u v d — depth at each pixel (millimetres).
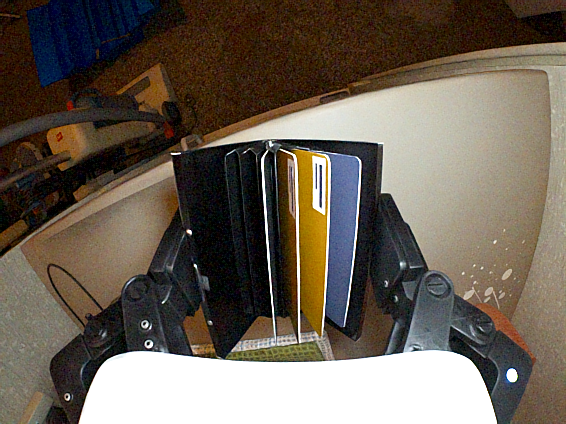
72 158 499
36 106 894
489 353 51
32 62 768
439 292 63
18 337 169
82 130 484
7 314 166
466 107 140
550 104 129
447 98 139
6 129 247
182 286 79
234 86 928
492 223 181
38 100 880
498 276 210
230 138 159
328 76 904
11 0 511
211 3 760
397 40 814
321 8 773
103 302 237
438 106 142
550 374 151
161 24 788
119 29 774
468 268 203
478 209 175
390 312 81
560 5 341
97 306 242
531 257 200
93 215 184
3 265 181
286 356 219
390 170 164
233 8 775
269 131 155
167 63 872
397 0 728
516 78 123
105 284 223
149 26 787
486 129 145
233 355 226
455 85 134
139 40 804
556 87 114
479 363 53
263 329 238
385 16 769
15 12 564
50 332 224
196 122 994
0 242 198
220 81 918
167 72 891
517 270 208
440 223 182
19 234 238
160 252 75
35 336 197
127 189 174
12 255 199
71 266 215
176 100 933
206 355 233
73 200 1164
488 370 50
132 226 189
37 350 190
